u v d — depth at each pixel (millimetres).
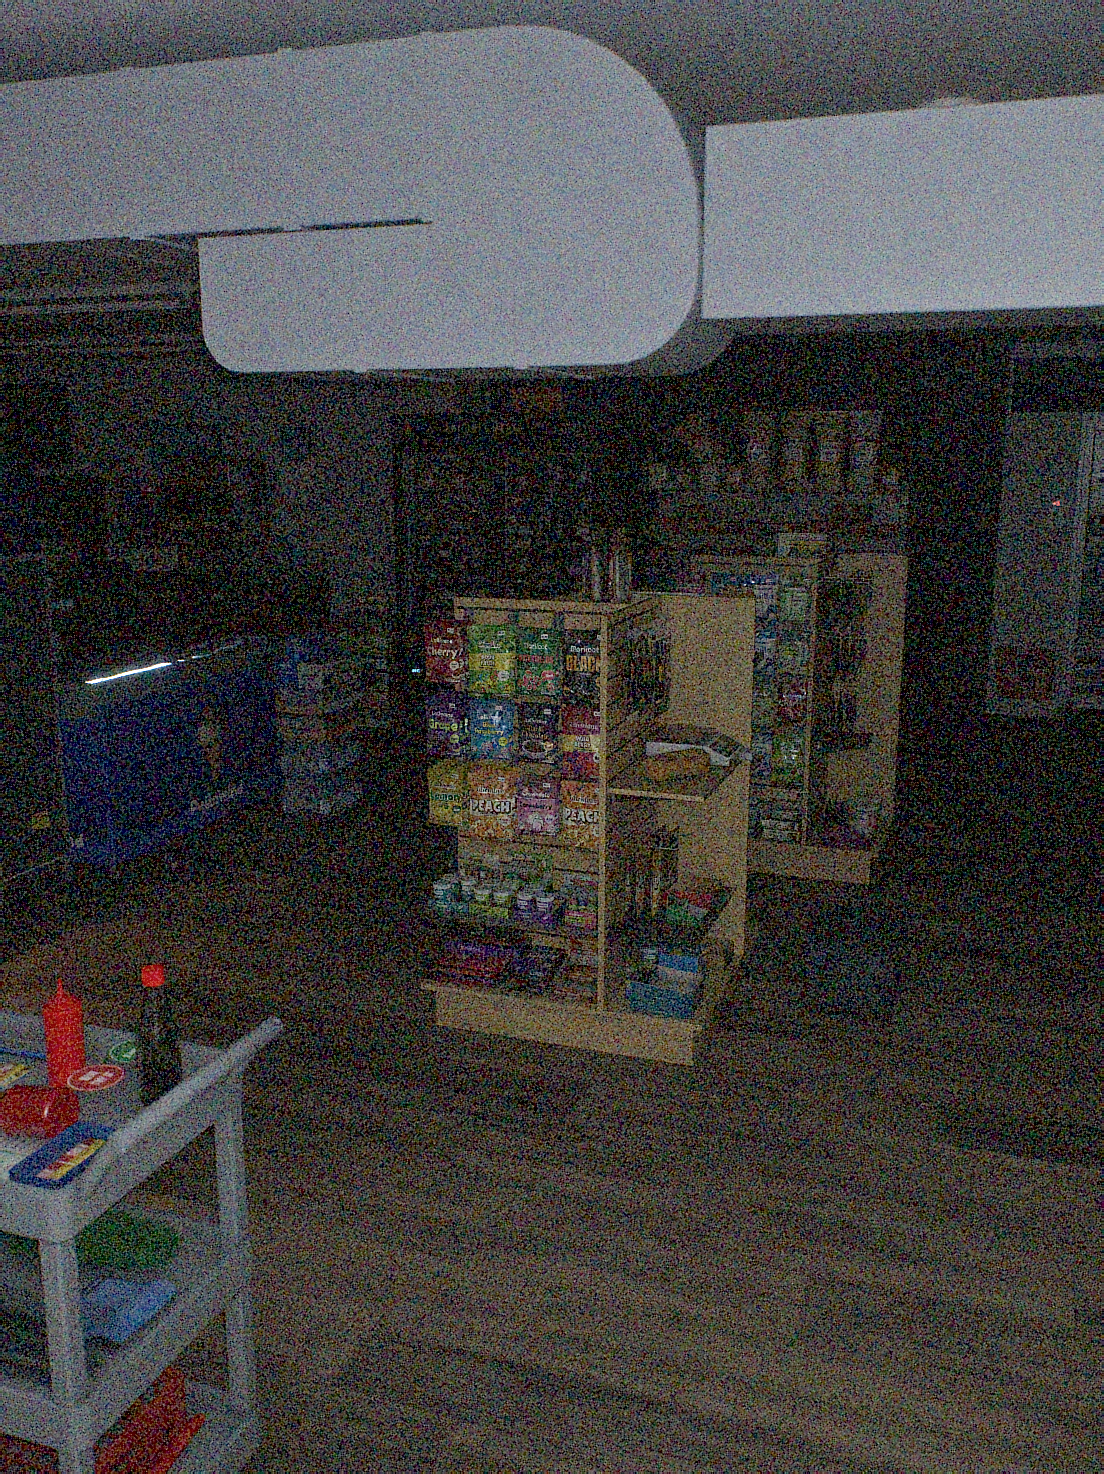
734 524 8033
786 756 5671
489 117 1854
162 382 9666
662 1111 3682
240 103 1980
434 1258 3014
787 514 8293
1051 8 1946
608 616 3735
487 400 8836
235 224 2023
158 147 2041
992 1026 4223
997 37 2084
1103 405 8084
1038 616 8463
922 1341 2735
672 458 8485
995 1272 2964
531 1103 3727
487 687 3999
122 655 9459
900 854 6008
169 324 6957
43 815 5335
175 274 4010
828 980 4276
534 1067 3943
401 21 2007
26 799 5237
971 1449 2440
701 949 4156
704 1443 2455
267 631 9000
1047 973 4649
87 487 9708
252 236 2015
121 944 4917
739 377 8238
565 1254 3029
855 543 8192
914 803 6870
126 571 9537
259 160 1988
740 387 8248
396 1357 2686
